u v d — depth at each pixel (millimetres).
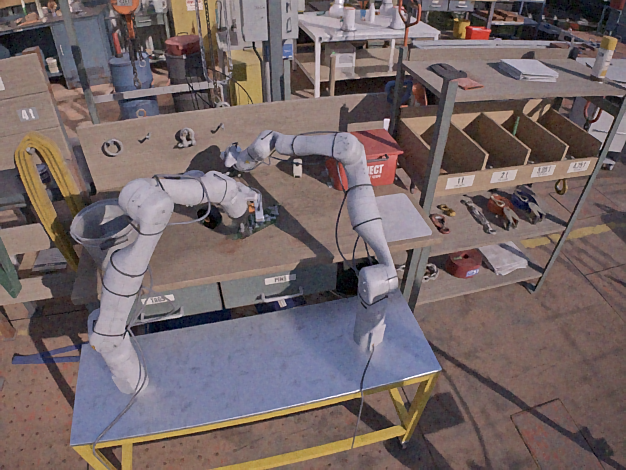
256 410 1210
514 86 1534
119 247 1309
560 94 1524
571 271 2566
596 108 3156
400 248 1502
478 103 1937
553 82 1597
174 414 1193
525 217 2161
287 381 1285
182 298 1420
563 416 1816
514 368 2041
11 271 1785
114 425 1157
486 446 1738
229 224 1578
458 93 1454
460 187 1719
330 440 1784
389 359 1344
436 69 1615
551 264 2283
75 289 1320
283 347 1382
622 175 3492
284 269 1429
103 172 1712
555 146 1802
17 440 1714
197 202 1058
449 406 1897
